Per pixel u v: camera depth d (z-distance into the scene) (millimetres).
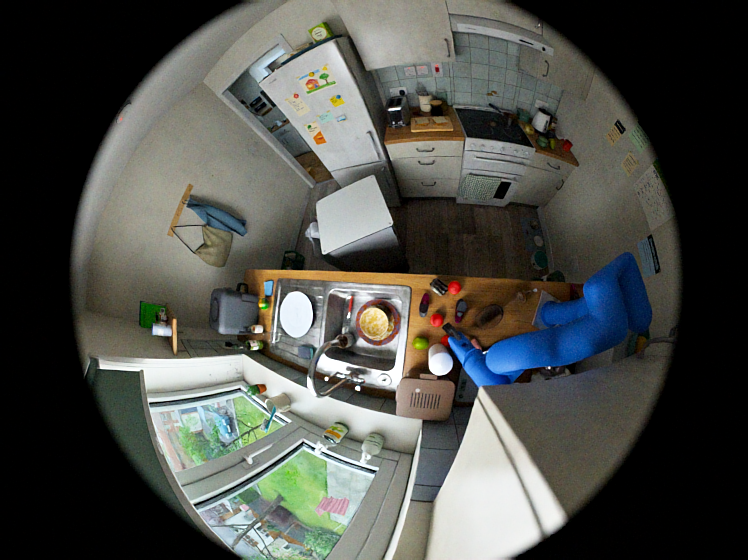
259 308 1037
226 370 697
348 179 1459
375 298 981
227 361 717
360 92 621
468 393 576
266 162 1513
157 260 587
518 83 428
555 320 449
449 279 721
